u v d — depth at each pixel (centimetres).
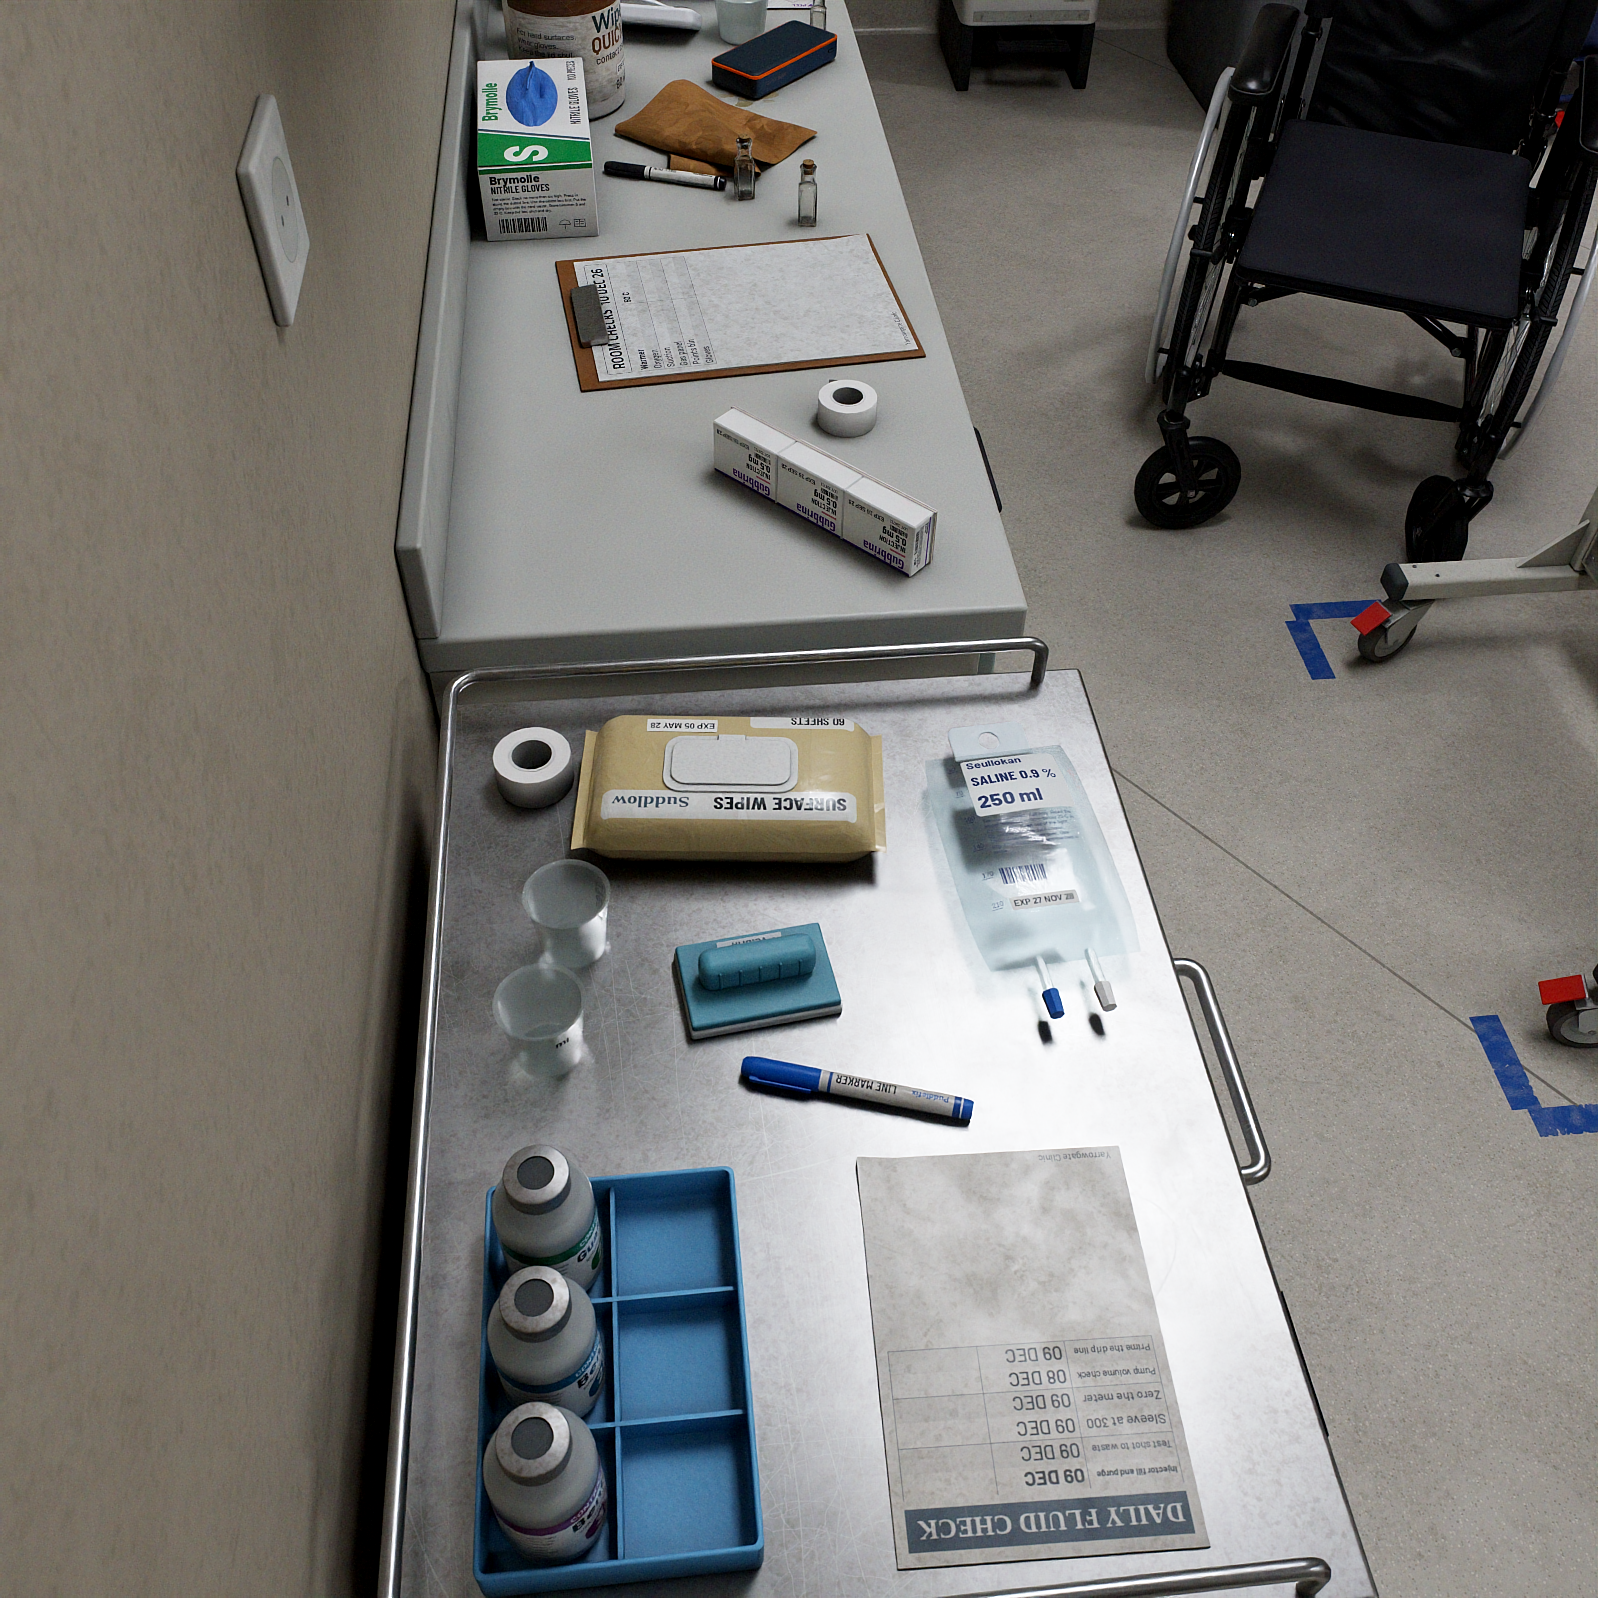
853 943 95.3
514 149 151.6
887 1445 75.0
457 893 97.3
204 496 64.3
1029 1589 67.4
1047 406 294.3
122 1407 49.0
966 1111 86.4
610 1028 90.8
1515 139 255.9
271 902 70.7
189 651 61.0
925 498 128.5
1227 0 359.3
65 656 48.3
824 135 172.1
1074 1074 89.4
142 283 58.1
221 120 70.9
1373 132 257.5
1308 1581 69.8
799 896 97.7
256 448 73.3
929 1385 77.0
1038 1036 91.1
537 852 99.6
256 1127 65.9
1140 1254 81.9
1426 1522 160.5
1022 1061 89.9
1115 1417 76.1
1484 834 224.2
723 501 127.7
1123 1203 83.8
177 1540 53.1
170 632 58.8
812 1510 73.1
